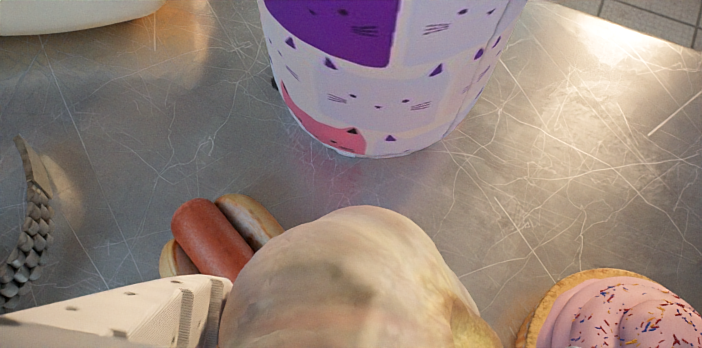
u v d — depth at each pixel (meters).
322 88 0.196
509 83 0.272
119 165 0.265
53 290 0.245
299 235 0.091
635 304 0.188
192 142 0.268
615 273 0.208
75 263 0.249
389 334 0.079
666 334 0.178
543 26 0.283
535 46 0.279
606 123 0.263
